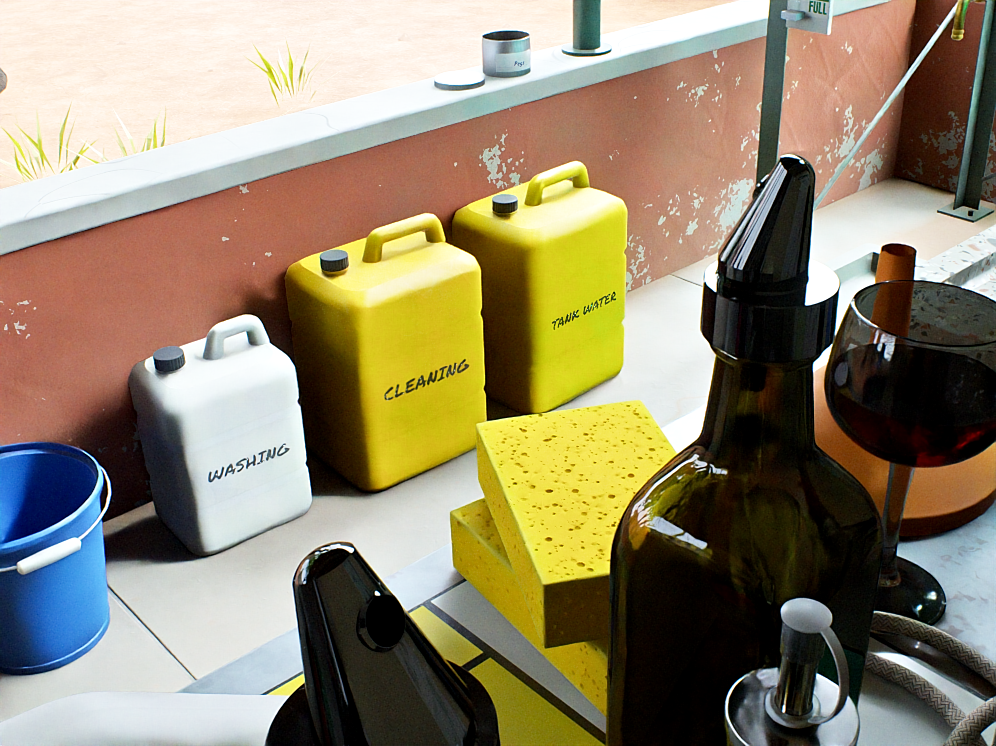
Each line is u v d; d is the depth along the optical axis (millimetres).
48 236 1813
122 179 1911
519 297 2216
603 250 2294
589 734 572
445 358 2102
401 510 2082
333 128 2114
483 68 2400
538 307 2217
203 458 1888
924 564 682
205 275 2036
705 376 2468
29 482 1838
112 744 356
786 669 280
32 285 1833
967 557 686
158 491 2007
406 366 2049
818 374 760
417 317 2025
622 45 2582
